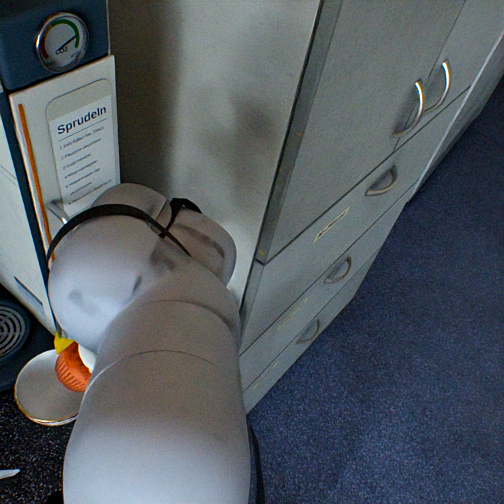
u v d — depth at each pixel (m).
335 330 1.916
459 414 1.781
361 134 0.760
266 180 0.660
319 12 0.490
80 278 0.284
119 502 0.184
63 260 0.295
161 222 0.387
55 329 0.700
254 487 1.520
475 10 0.846
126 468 0.185
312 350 1.846
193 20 0.592
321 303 1.414
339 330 1.919
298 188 0.682
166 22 0.622
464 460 1.679
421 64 0.787
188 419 0.198
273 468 1.563
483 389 1.860
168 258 0.308
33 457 0.645
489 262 2.276
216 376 0.233
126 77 0.734
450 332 1.998
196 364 0.232
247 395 1.362
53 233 0.563
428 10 0.664
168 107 0.709
